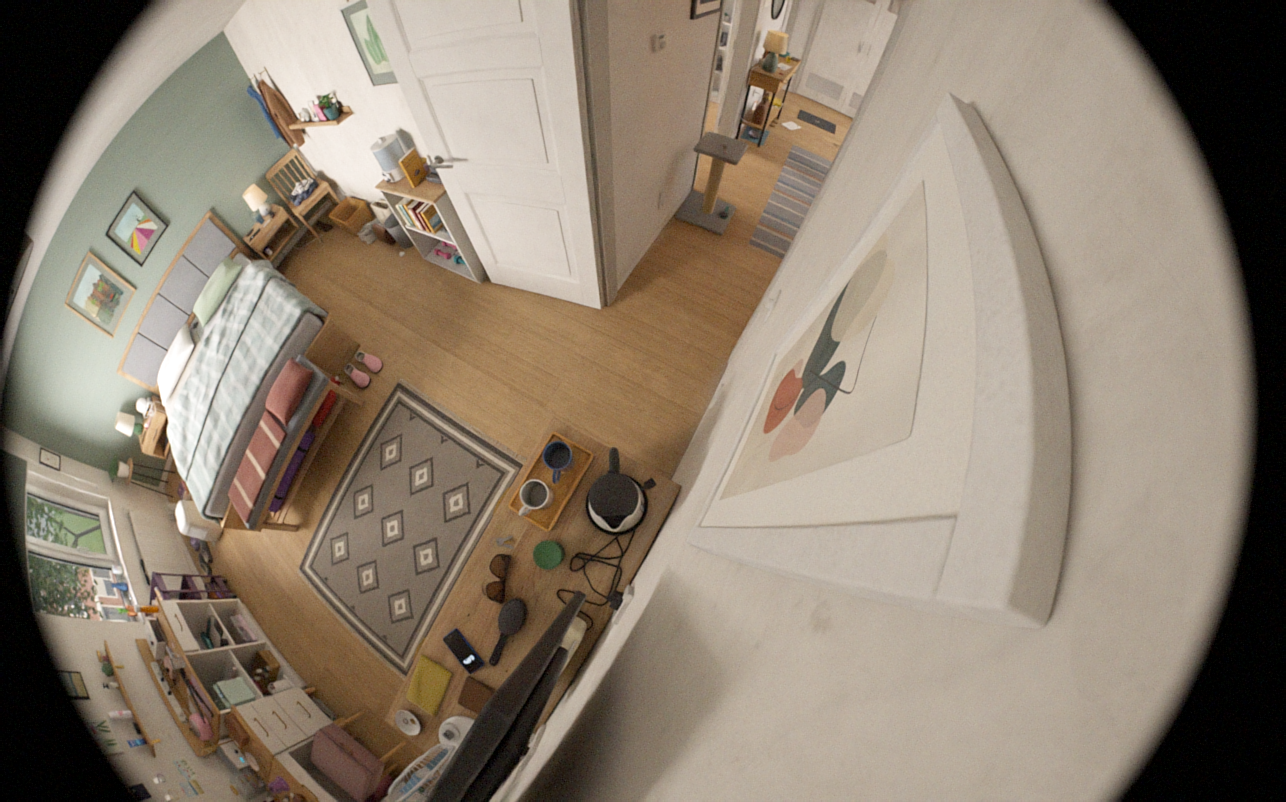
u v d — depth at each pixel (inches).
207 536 59.98
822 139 120.35
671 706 8.26
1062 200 2.13
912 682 2.53
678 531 26.99
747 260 94.49
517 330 86.92
